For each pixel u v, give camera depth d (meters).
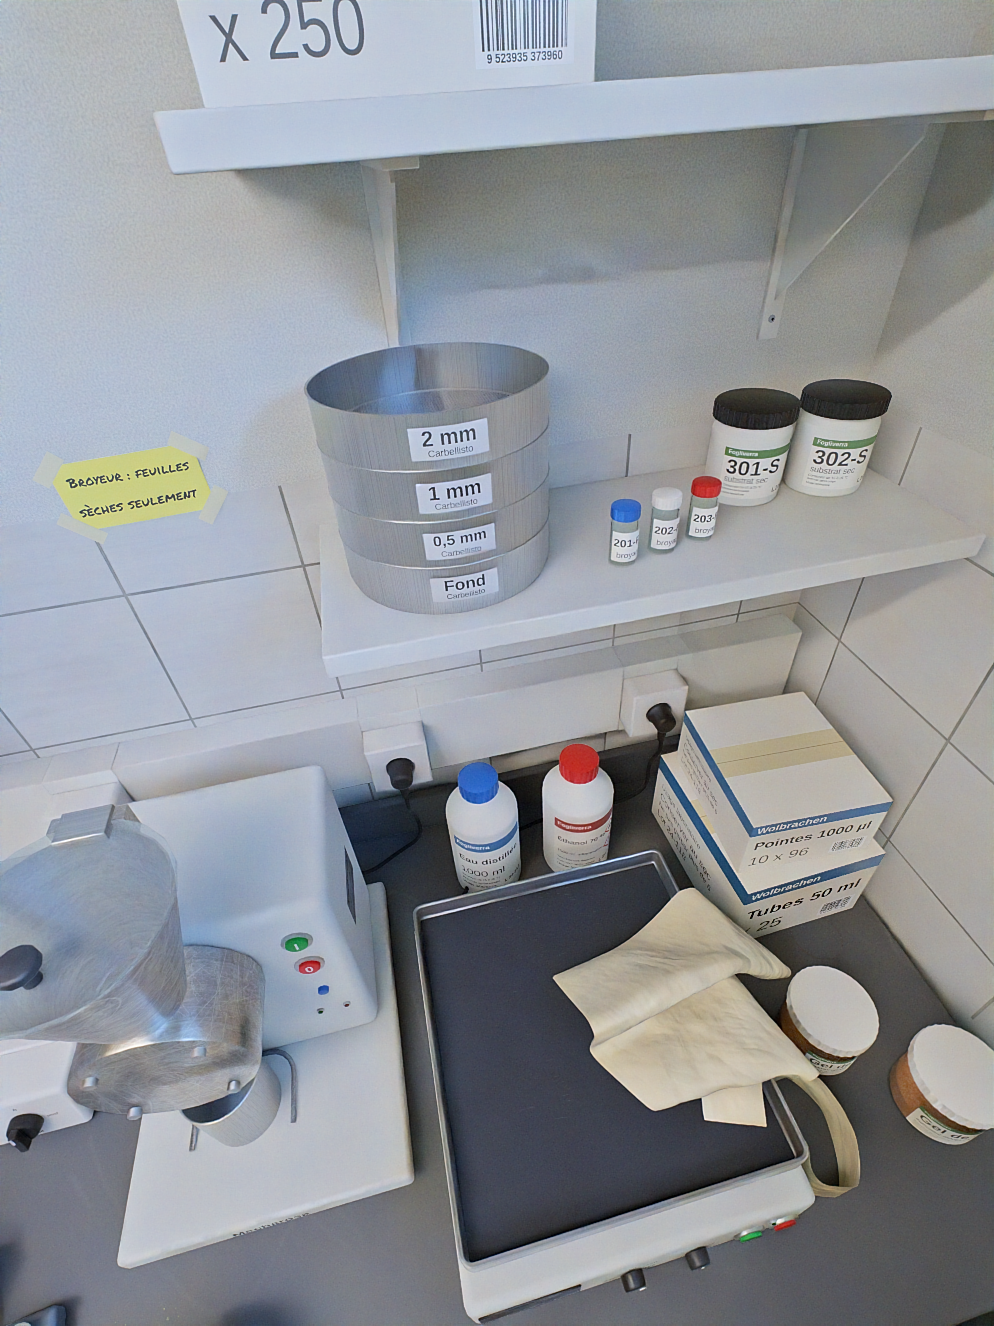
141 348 0.564
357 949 0.713
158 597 0.718
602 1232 0.572
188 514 0.667
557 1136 0.612
